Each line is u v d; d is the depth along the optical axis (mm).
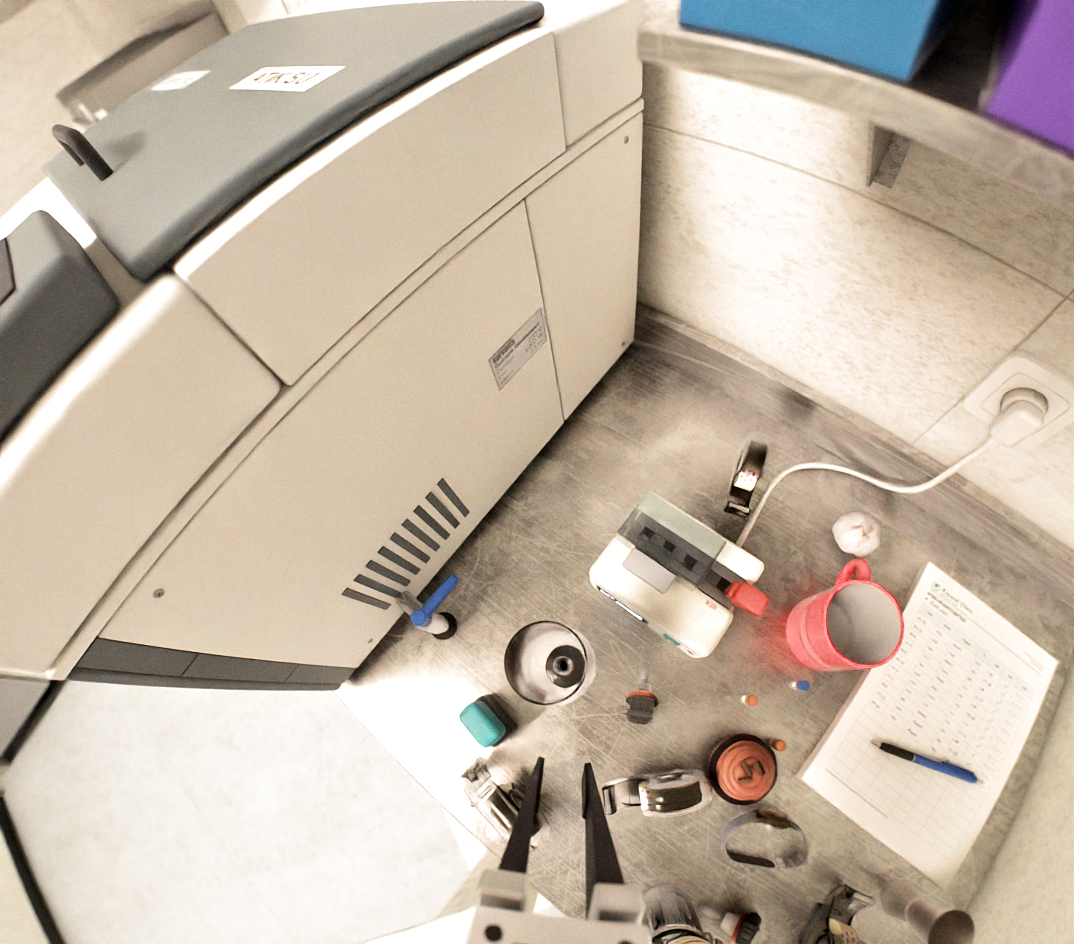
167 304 157
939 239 274
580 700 446
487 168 250
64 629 177
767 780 345
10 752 1332
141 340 155
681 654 451
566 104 265
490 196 266
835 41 87
